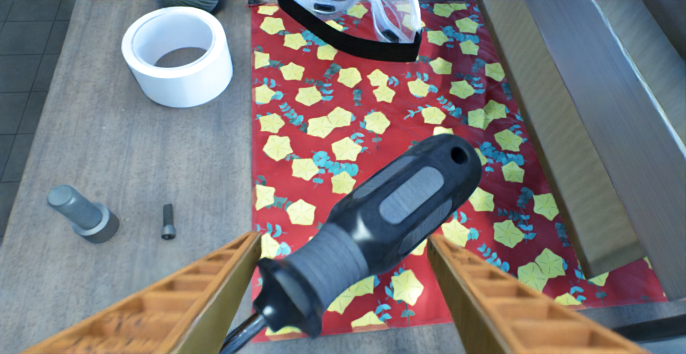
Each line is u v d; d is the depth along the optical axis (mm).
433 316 328
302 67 450
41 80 1565
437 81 453
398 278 342
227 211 363
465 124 426
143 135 396
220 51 395
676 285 150
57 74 426
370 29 487
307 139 404
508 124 429
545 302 90
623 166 171
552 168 252
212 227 355
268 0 502
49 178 368
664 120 151
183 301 92
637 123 163
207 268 112
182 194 368
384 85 445
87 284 325
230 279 105
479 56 476
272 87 434
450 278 112
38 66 1597
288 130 408
